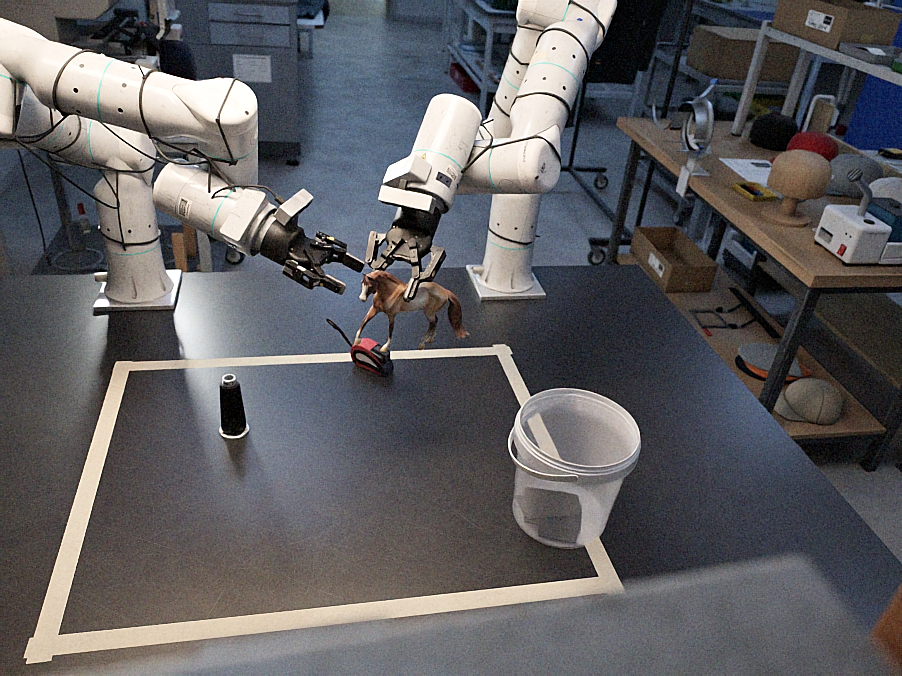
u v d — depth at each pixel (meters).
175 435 1.350
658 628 0.162
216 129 1.142
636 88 5.999
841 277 2.009
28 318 1.633
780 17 2.803
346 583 1.105
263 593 1.076
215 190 1.203
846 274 2.011
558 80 1.289
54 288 1.751
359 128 5.522
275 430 1.387
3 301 1.683
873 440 2.573
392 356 1.632
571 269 2.083
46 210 3.849
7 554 1.092
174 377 1.498
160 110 1.139
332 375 1.552
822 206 2.465
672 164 2.748
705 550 1.224
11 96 1.157
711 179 2.600
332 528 1.194
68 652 0.969
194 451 1.318
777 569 0.180
